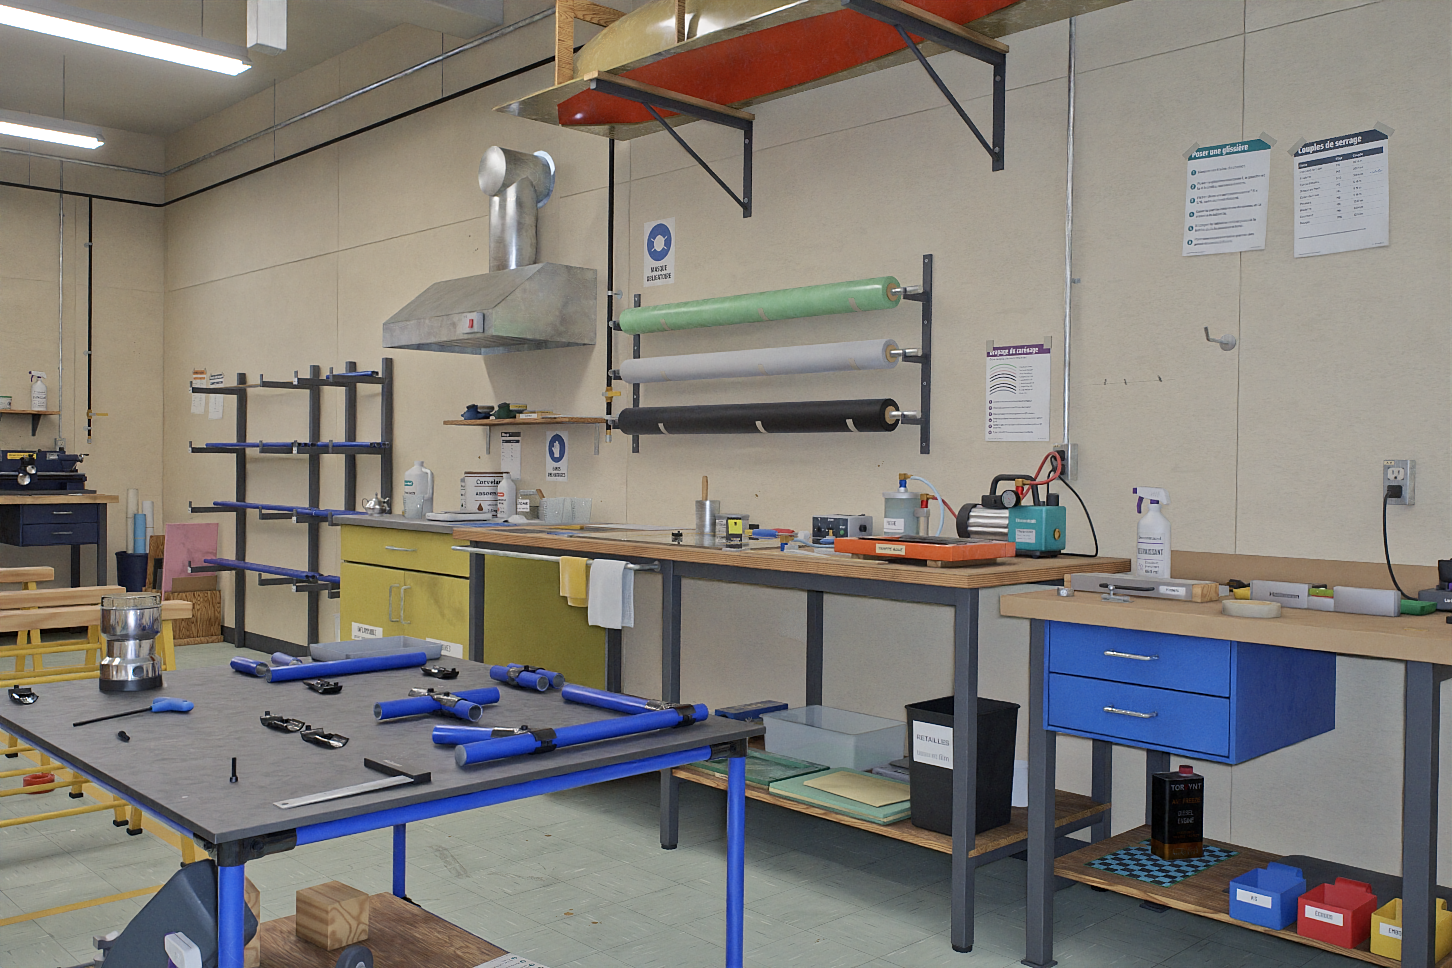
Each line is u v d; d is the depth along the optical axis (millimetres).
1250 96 3190
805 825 3995
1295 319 3109
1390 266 2952
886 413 3883
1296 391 3107
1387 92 2956
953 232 3849
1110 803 3419
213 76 7147
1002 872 3556
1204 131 3277
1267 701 2632
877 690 4065
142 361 8456
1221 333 3244
